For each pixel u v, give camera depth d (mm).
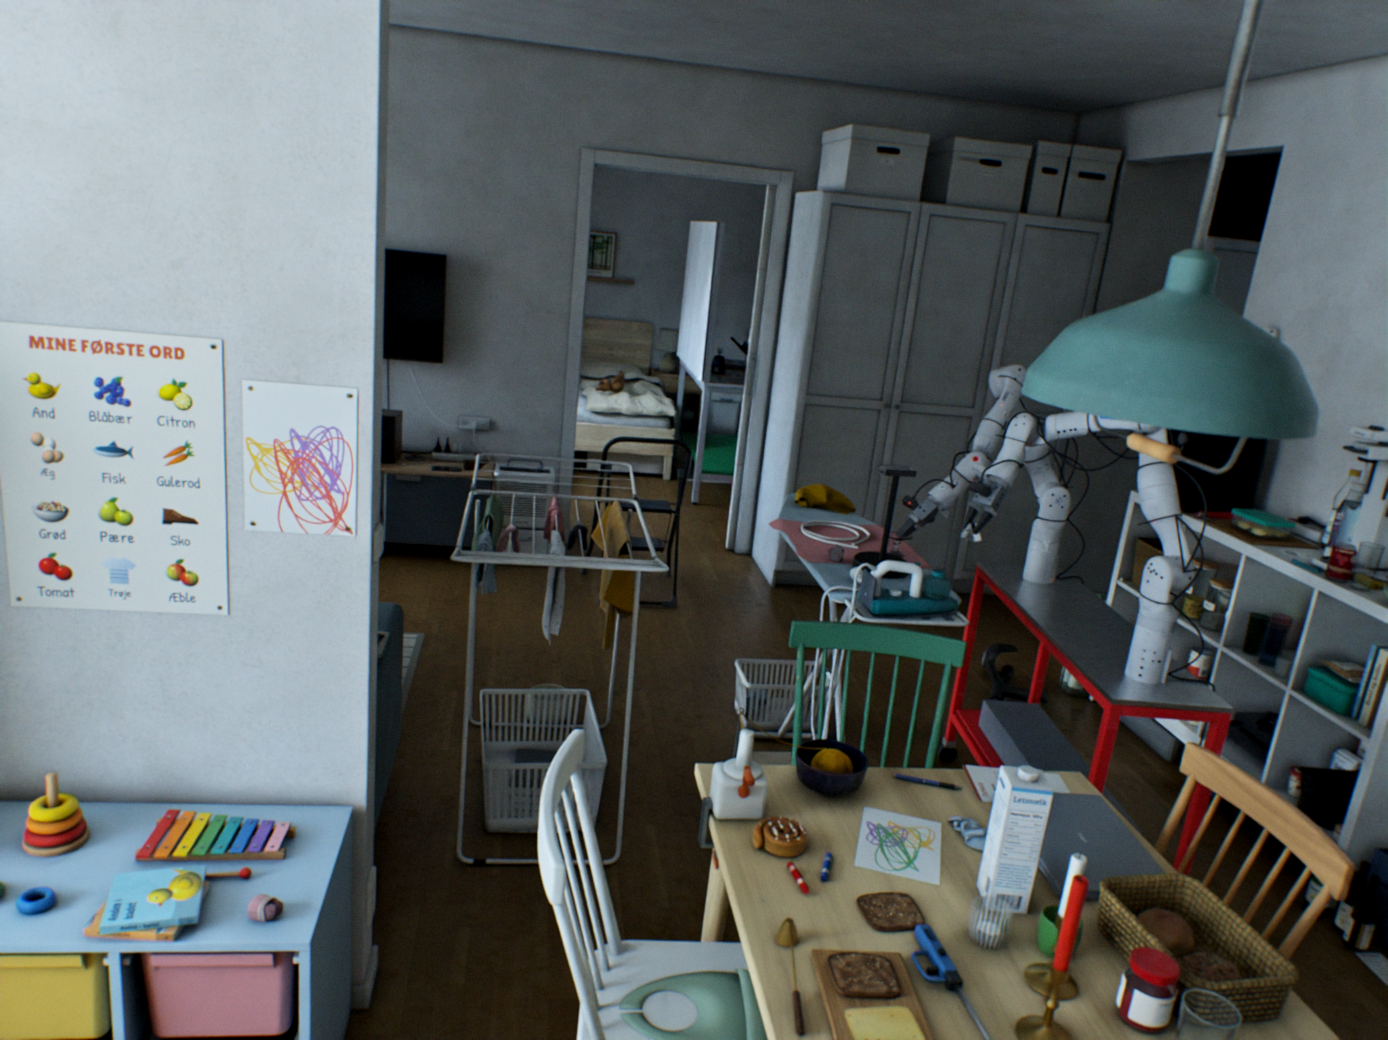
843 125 5490
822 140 5427
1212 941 1696
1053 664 4886
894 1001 1489
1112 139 5299
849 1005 1472
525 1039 2344
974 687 4530
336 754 2210
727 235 9263
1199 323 1224
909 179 5065
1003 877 1723
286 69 1831
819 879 1780
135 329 1918
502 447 5731
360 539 2086
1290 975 1529
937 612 2762
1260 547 3546
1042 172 5379
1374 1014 2715
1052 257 5248
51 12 1759
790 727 3934
